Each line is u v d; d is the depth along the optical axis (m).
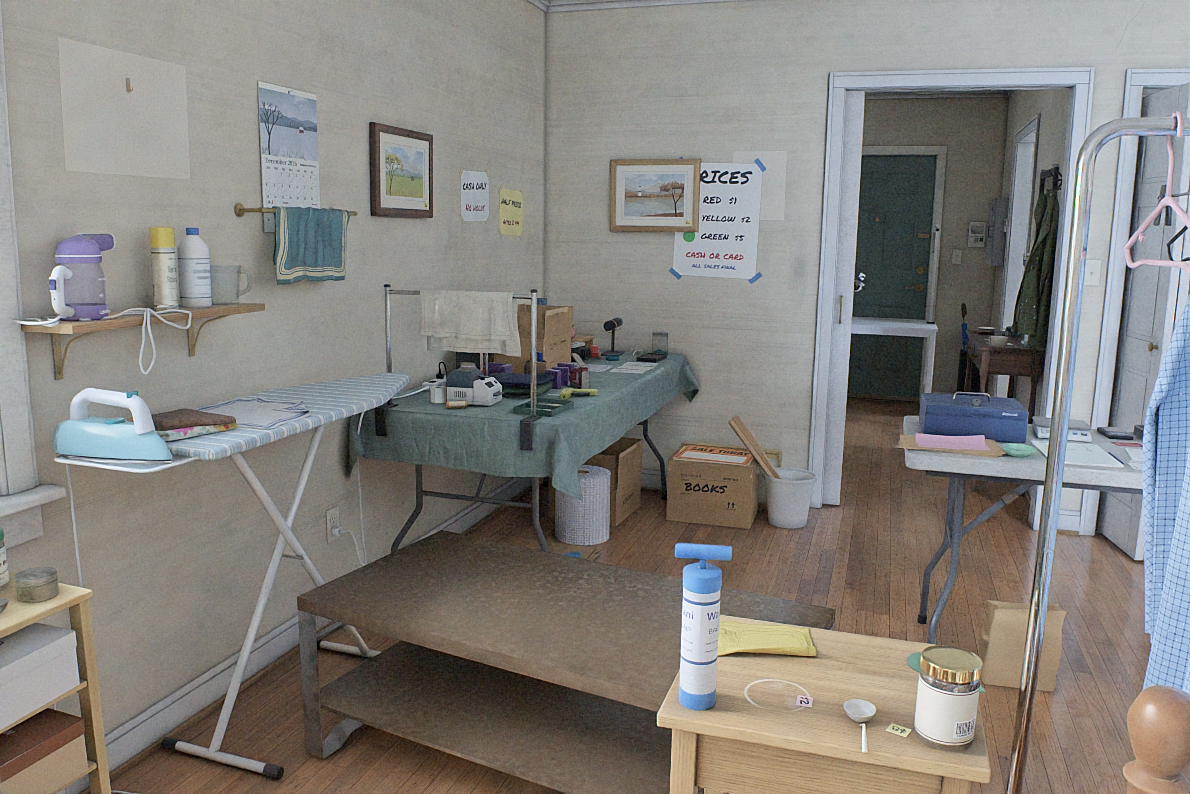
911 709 1.345
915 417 3.067
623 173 4.531
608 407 3.334
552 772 1.976
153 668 2.306
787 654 1.518
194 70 2.298
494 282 4.184
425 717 2.194
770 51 4.228
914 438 2.709
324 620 3.019
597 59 4.498
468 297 2.936
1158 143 3.666
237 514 2.588
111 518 2.147
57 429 1.879
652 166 4.476
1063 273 3.969
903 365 7.406
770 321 4.437
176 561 2.365
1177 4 3.665
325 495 3.006
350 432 3.075
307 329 2.849
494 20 3.978
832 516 4.365
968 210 7.047
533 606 2.188
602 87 4.513
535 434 2.896
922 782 1.249
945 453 2.555
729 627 1.625
